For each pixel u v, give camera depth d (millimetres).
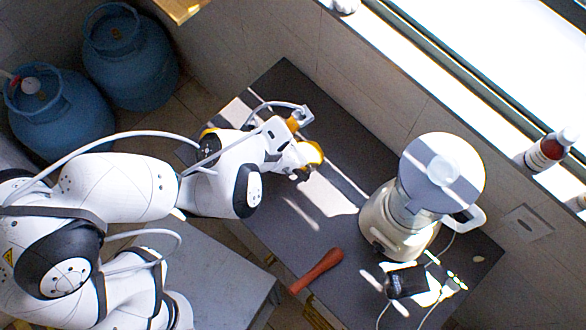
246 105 1322
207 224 2091
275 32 1312
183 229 1354
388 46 972
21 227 636
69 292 664
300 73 1356
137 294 906
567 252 1006
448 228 1222
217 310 1286
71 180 681
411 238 1076
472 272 1187
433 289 1173
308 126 1305
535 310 1328
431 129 1068
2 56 1861
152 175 756
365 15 995
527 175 897
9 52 1873
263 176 1258
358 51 1064
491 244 1210
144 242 1340
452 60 933
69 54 2117
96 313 815
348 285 1173
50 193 688
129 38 1842
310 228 1216
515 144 909
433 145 884
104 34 1944
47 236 628
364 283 1175
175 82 2188
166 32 2156
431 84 946
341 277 1179
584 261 982
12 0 1726
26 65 1800
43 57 2019
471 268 1190
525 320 1431
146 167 755
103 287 819
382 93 1116
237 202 947
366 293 1167
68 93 1829
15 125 1858
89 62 1952
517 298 1362
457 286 1159
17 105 1845
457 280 1180
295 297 1999
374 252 1147
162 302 1077
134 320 919
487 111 930
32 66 1831
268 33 1350
